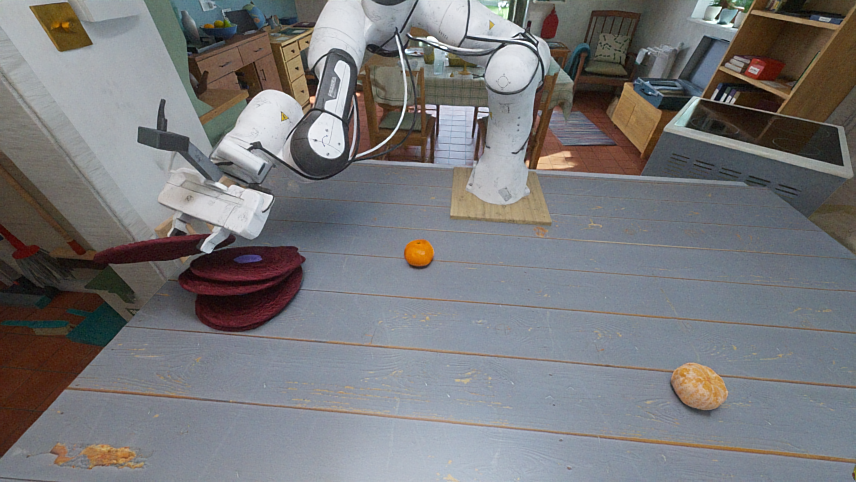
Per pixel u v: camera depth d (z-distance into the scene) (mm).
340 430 477
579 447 467
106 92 841
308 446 461
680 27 3247
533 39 710
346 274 711
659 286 703
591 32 4118
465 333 605
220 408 497
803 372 560
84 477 429
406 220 861
